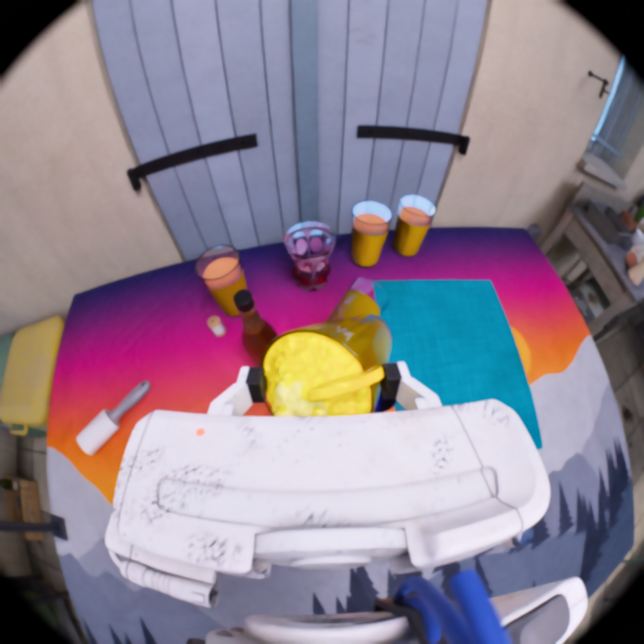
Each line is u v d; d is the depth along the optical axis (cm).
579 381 48.5
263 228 77.1
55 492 33.7
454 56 35.0
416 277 63.4
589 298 112.2
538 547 30.1
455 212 83.0
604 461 36.5
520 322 57.3
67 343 53.8
